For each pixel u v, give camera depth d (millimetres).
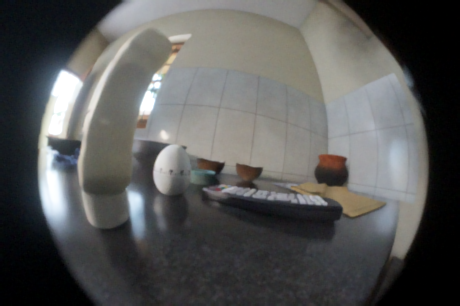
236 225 91
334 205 88
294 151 596
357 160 379
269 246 63
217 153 545
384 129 179
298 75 605
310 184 325
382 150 207
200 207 117
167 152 124
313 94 623
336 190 290
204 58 520
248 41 548
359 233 52
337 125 532
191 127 525
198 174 230
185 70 501
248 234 78
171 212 90
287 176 595
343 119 471
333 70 443
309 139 609
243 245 64
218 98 535
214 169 348
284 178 593
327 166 438
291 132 591
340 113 489
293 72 599
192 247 54
